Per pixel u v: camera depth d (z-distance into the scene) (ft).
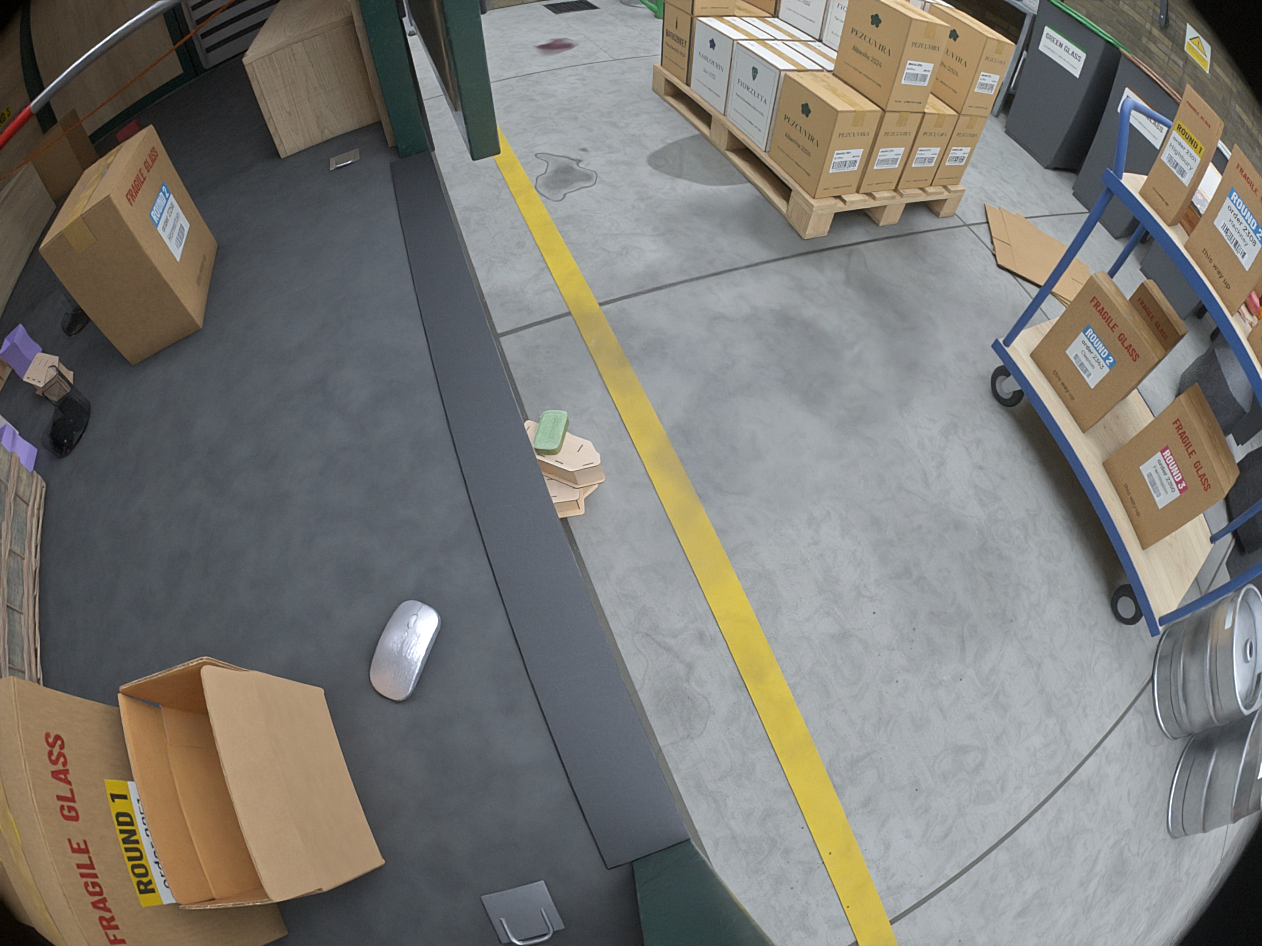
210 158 3.684
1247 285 1.438
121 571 1.929
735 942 0.669
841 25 4.608
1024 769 2.962
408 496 2.114
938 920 2.486
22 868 0.383
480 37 2.392
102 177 1.763
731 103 5.577
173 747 1.238
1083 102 5.292
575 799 1.607
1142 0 2.820
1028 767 2.964
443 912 1.396
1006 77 6.929
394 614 1.837
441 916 1.388
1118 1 3.624
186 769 1.237
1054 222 6.073
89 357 2.593
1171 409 2.574
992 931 2.327
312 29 2.666
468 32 2.338
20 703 0.672
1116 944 1.674
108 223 1.746
